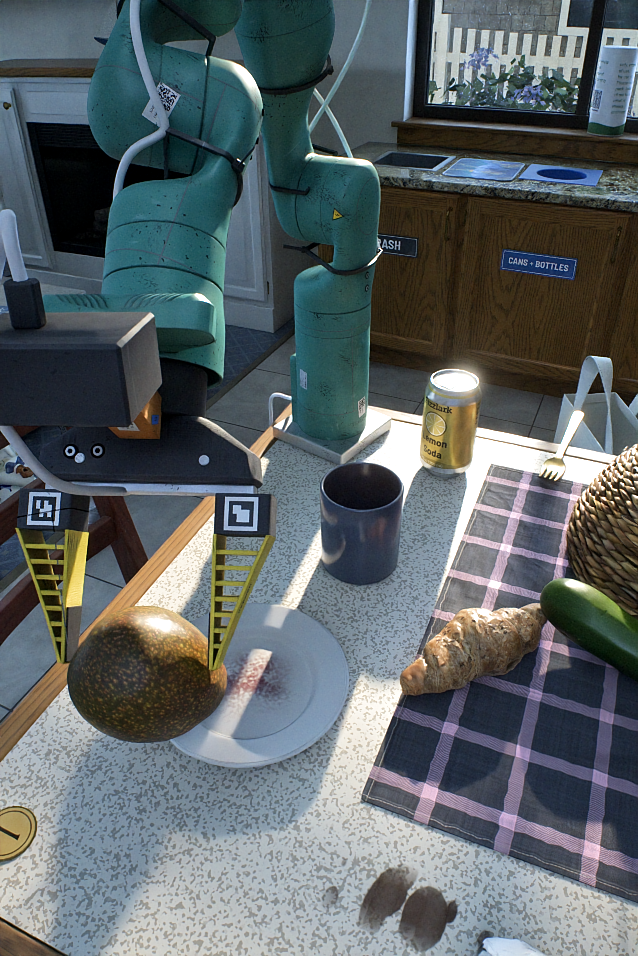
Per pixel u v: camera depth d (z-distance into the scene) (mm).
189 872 468
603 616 577
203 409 389
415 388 2572
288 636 625
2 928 437
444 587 689
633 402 1790
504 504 797
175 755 542
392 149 2600
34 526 372
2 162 3094
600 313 2195
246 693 583
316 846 483
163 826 495
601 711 568
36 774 529
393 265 2413
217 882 463
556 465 858
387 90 2606
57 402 249
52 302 327
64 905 450
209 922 442
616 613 579
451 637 586
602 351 2278
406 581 699
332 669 590
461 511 789
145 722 352
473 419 792
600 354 2275
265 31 573
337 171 704
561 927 436
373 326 2577
